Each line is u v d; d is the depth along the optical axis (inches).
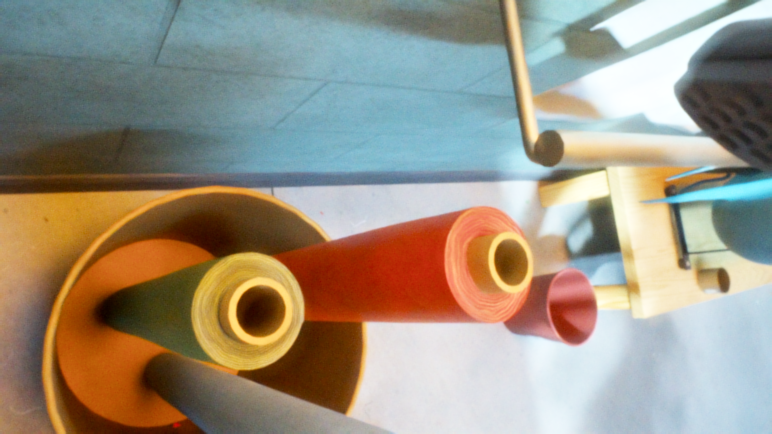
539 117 17.60
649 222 57.09
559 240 66.68
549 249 65.45
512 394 58.48
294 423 16.27
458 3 19.01
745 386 83.59
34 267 37.71
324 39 20.61
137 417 39.02
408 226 15.80
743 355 84.85
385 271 15.56
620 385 68.06
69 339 37.66
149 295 18.60
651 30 15.08
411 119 33.46
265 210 28.76
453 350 55.38
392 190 54.86
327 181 48.51
